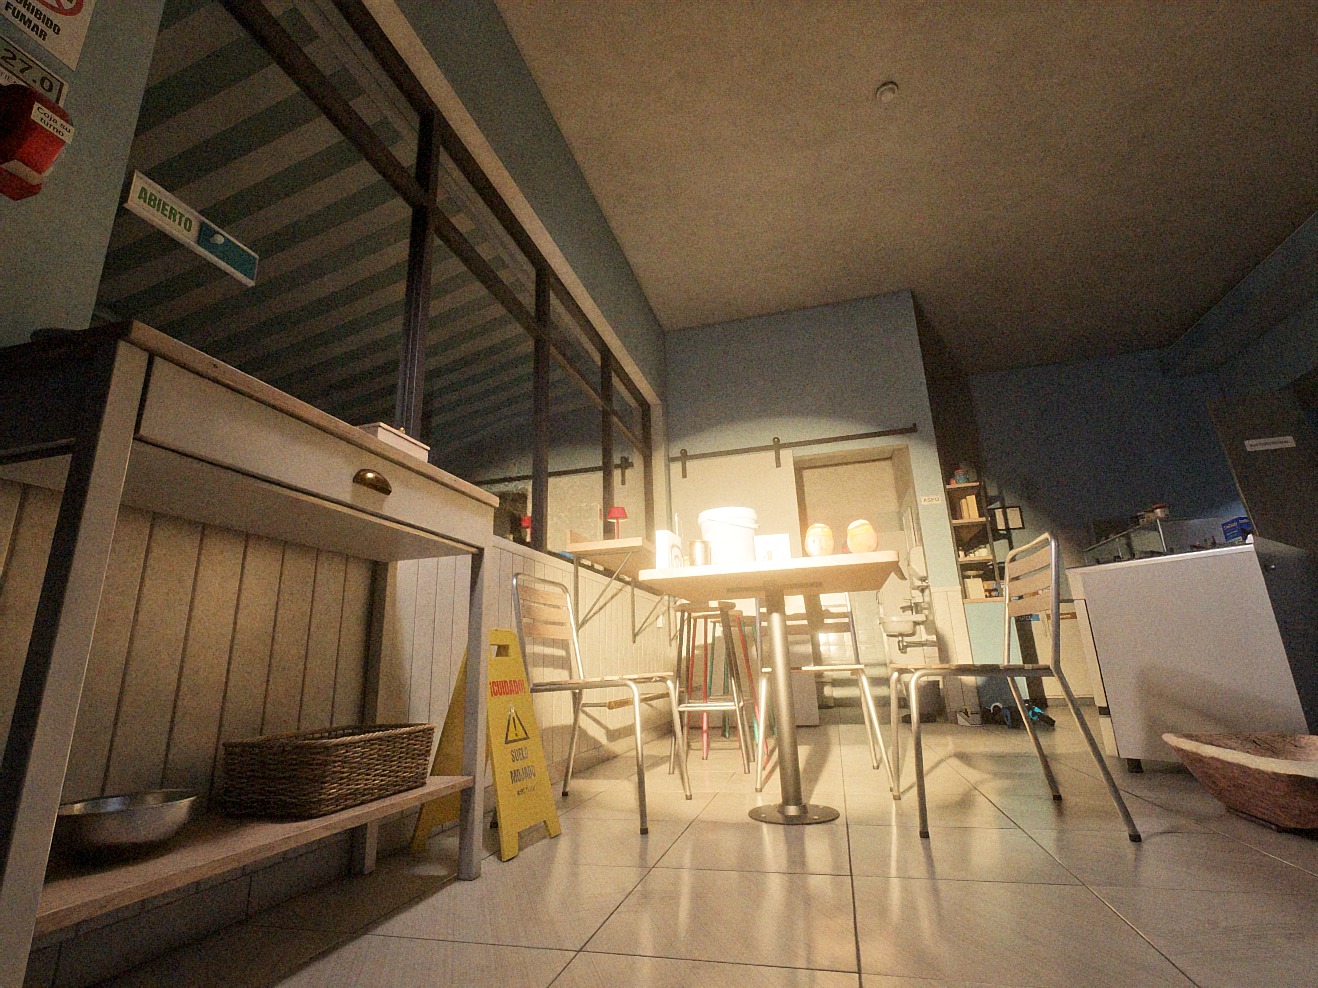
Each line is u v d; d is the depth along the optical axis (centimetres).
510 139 287.2
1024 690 432.5
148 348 82.9
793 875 137.0
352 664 158.5
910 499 573.3
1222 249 484.2
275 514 116.7
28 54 101.8
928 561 463.9
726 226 437.6
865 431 500.5
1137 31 310.9
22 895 65.1
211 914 117.4
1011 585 209.4
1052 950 97.9
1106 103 351.1
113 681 105.5
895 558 168.4
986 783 227.4
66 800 97.4
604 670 332.1
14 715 68.7
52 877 79.9
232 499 106.2
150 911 107.4
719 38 306.3
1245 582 215.4
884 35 308.0
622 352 444.1
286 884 133.5
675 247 457.4
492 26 281.1
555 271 351.5
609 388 428.9
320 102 189.7
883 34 307.5
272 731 134.1
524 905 125.4
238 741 114.6
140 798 97.3
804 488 698.9
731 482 513.5
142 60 122.2
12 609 93.5
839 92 337.9
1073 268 500.9
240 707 127.5
